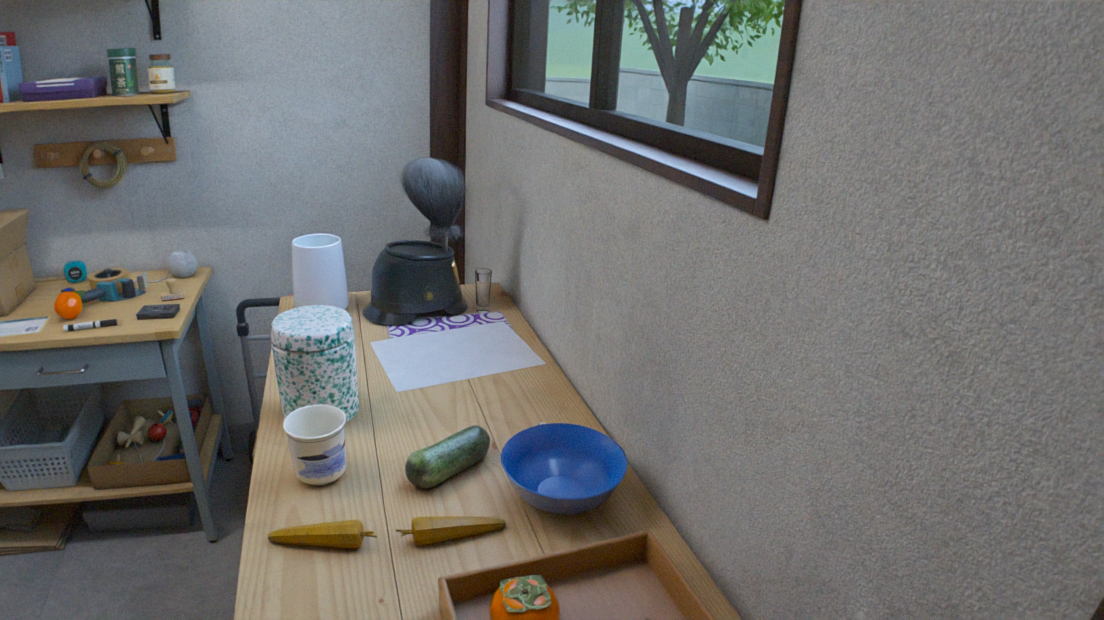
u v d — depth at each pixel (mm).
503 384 1138
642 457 902
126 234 1806
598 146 959
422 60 1908
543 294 1296
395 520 791
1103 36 297
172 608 1519
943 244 415
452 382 1135
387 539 758
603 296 999
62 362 1425
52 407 1841
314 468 818
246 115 1802
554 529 794
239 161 1843
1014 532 369
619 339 952
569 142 1092
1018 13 343
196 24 1666
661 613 663
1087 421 323
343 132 1913
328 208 1984
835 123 503
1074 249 327
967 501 404
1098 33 299
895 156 448
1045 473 349
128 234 1808
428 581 700
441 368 1180
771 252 598
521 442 882
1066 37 317
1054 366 342
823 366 539
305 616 637
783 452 598
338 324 947
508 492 858
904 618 458
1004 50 355
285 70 1792
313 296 1332
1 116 1566
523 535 781
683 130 861
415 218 2087
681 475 796
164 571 1634
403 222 2079
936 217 418
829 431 536
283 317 959
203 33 1681
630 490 875
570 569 709
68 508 1779
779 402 601
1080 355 327
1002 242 371
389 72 1890
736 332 662
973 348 397
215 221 1883
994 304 380
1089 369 322
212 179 1836
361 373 1146
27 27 1510
